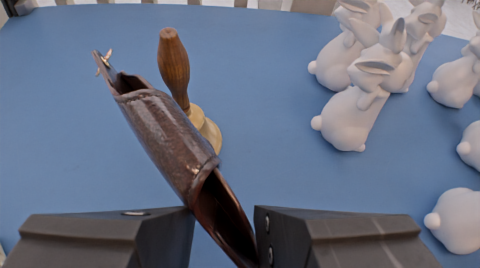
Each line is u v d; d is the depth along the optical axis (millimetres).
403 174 304
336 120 276
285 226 65
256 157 301
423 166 313
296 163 301
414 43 302
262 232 105
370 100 233
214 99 343
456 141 341
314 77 382
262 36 425
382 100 242
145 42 394
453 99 345
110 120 311
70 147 286
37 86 331
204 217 120
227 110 335
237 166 292
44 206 247
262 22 447
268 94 356
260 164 296
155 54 381
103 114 315
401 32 181
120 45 387
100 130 302
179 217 88
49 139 289
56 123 302
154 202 262
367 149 320
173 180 107
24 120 300
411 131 343
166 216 68
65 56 366
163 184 274
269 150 307
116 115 316
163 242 64
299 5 516
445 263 247
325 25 460
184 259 98
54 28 402
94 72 352
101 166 278
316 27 453
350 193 286
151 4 453
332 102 286
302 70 388
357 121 263
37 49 372
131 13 435
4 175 258
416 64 327
